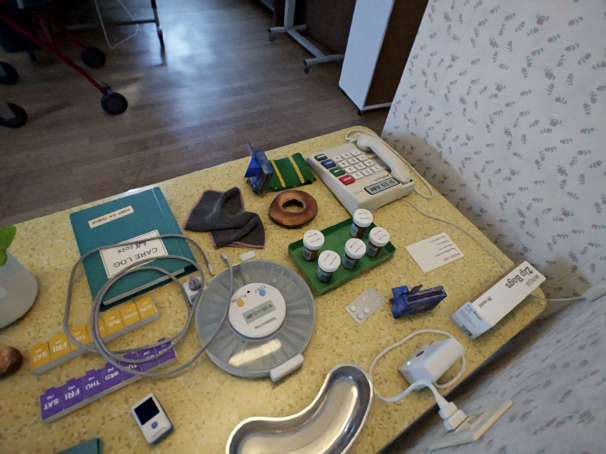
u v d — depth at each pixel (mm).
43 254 660
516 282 675
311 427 534
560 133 677
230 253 719
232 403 542
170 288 651
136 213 712
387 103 2465
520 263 708
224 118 2220
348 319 660
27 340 560
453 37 797
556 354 440
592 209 676
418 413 569
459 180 924
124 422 507
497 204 851
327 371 593
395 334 653
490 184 848
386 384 592
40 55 2400
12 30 1672
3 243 511
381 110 2541
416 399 583
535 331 748
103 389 509
